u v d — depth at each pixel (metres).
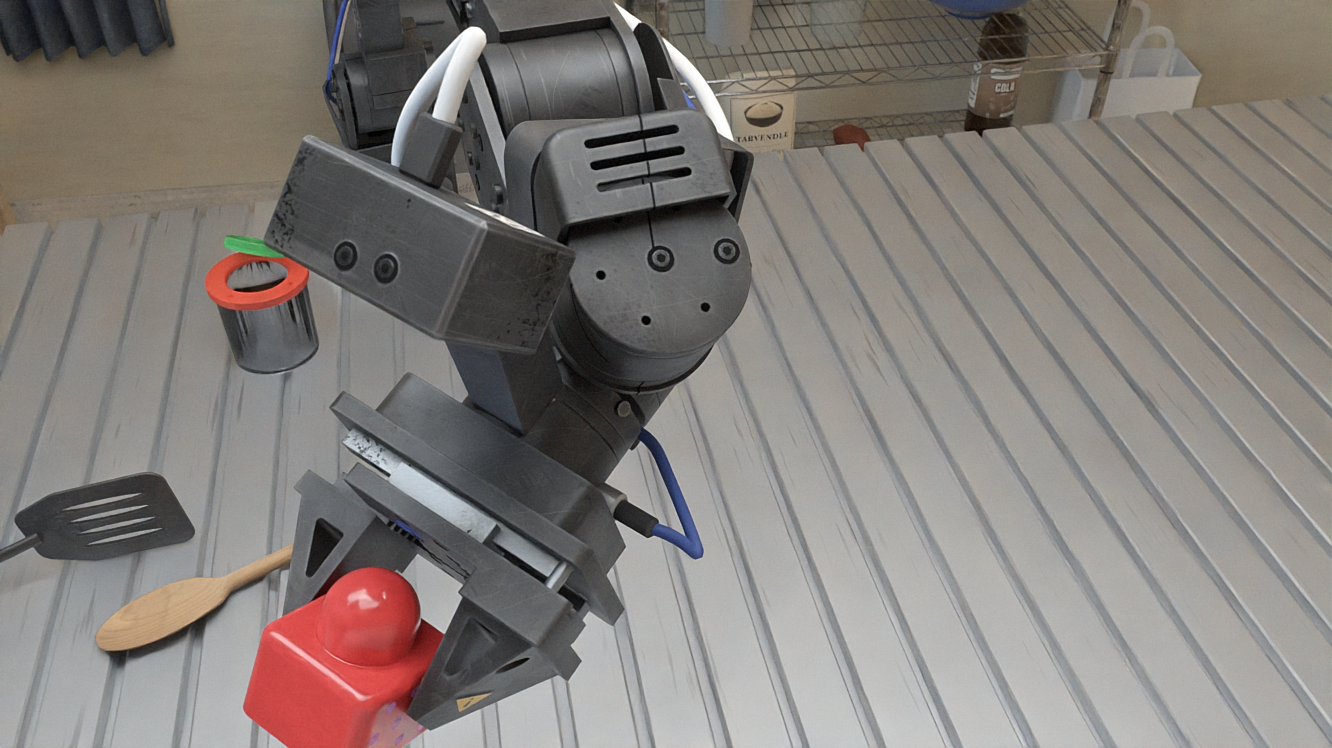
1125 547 0.872
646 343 0.352
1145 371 1.011
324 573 0.397
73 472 0.910
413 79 1.001
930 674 0.773
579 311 0.354
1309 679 0.774
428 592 0.822
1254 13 2.808
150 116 2.519
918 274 1.118
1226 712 0.754
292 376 1.000
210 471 0.912
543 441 0.393
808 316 1.067
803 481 0.907
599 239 0.357
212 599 0.806
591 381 0.393
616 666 0.776
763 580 0.832
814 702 0.756
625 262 0.357
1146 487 0.922
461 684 0.367
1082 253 1.153
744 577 0.850
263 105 2.543
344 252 0.307
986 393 0.987
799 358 1.021
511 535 0.377
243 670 0.773
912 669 0.777
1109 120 1.351
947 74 2.771
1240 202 1.218
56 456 0.924
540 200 0.369
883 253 1.161
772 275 1.115
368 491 0.380
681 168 0.360
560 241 0.361
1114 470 0.919
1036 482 0.908
